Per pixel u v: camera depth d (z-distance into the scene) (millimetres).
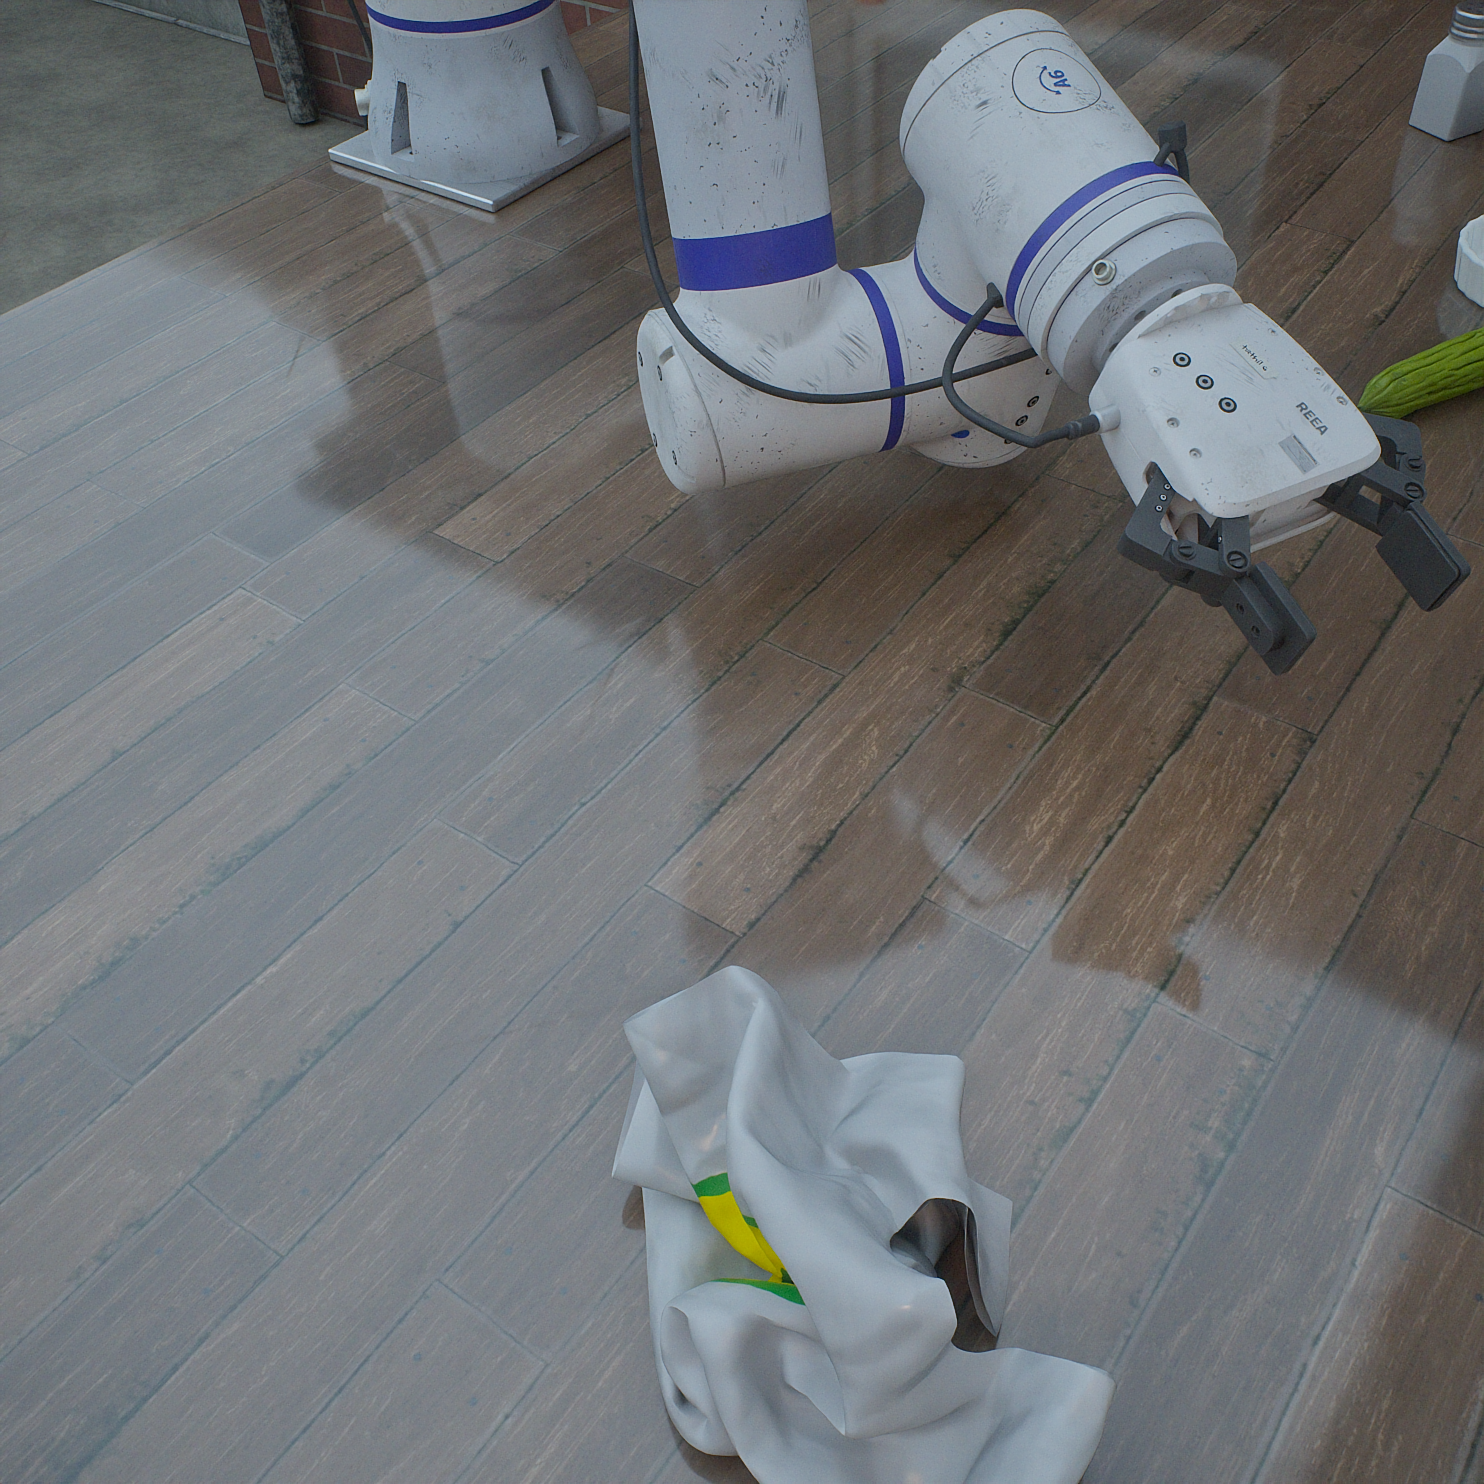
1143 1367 527
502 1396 527
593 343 1039
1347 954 650
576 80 1224
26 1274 565
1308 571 837
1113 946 657
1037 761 739
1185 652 793
